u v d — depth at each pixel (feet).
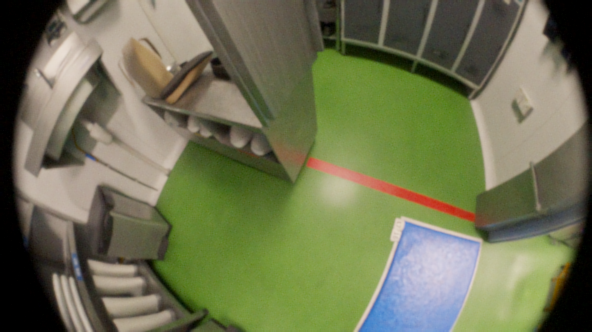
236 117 1.145
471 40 1.507
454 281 1.345
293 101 1.381
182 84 1.399
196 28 2.325
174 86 1.317
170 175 2.827
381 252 1.840
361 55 3.703
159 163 2.677
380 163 2.380
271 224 2.207
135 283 1.215
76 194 0.835
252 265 1.972
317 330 1.453
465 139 2.304
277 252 2.027
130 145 1.919
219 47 0.521
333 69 3.495
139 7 0.883
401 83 3.095
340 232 2.046
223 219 2.310
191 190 2.602
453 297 1.217
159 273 1.922
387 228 1.966
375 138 2.574
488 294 0.925
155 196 2.631
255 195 2.421
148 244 1.785
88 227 0.875
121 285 0.926
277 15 0.700
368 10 2.317
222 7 0.365
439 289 1.370
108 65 0.980
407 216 1.981
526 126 0.892
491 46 1.217
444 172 2.135
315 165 2.506
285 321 1.559
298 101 1.479
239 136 1.693
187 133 2.378
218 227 2.261
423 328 1.119
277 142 1.364
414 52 2.675
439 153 2.288
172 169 2.885
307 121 1.911
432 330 1.041
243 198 2.423
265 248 2.067
